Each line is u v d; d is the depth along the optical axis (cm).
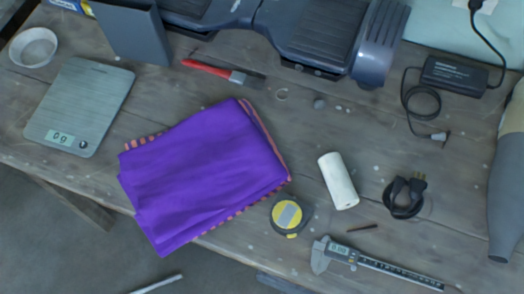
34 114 98.8
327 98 99.5
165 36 98.4
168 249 86.0
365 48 85.7
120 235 170.8
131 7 94.6
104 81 101.8
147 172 91.7
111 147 96.5
